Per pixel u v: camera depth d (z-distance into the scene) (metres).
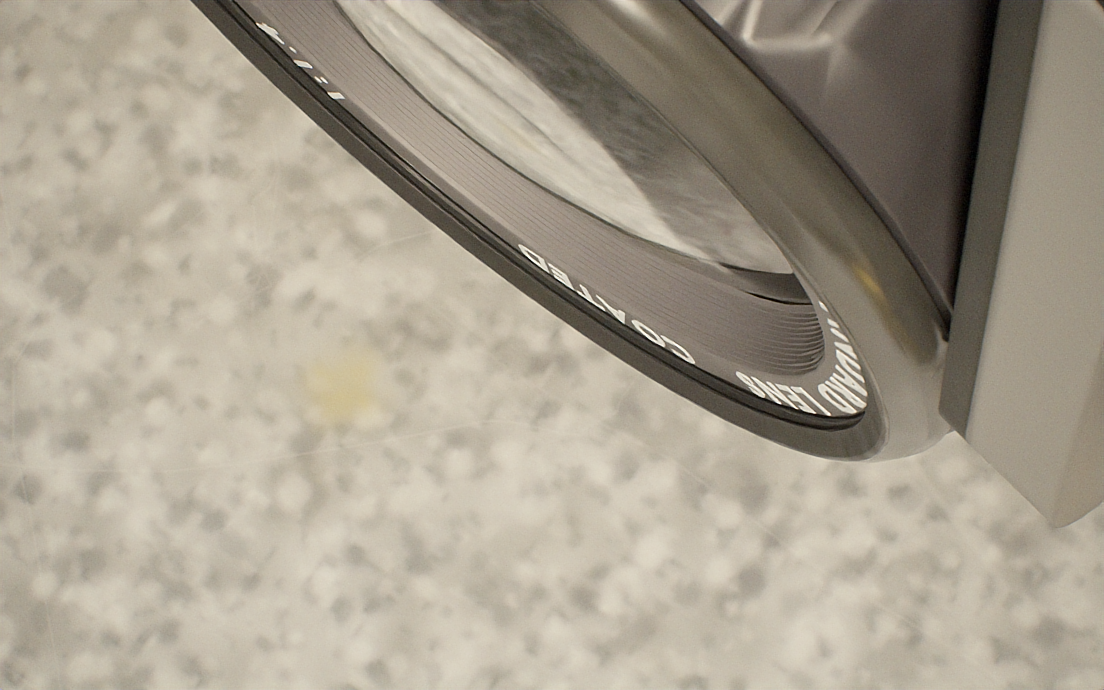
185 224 0.147
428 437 0.143
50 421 0.144
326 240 0.146
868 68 0.092
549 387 0.143
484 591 0.140
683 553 0.140
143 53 0.150
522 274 0.140
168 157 0.148
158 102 0.149
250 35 0.137
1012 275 0.086
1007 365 0.091
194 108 0.149
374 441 0.143
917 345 0.102
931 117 0.094
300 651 0.139
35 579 0.141
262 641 0.140
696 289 0.131
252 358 0.144
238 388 0.144
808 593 0.140
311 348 0.145
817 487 0.141
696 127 0.093
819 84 0.092
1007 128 0.078
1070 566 0.140
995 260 0.086
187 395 0.144
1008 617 0.139
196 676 0.139
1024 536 0.140
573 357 0.144
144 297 0.146
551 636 0.139
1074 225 0.079
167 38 0.151
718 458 0.142
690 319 0.131
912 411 0.107
